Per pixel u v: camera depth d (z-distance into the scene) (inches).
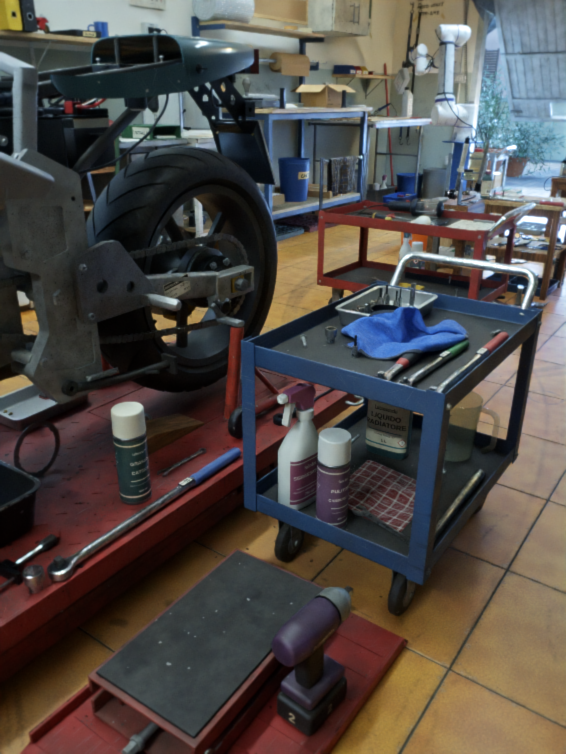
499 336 51.91
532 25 236.44
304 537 60.65
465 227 107.97
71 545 47.06
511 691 45.06
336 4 199.76
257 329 72.25
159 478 55.40
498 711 43.58
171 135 145.23
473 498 55.40
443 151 255.79
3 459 58.10
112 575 50.86
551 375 96.75
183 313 66.12
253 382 49.19
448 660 47.50
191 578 55.37
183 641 43.50
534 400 88.66
